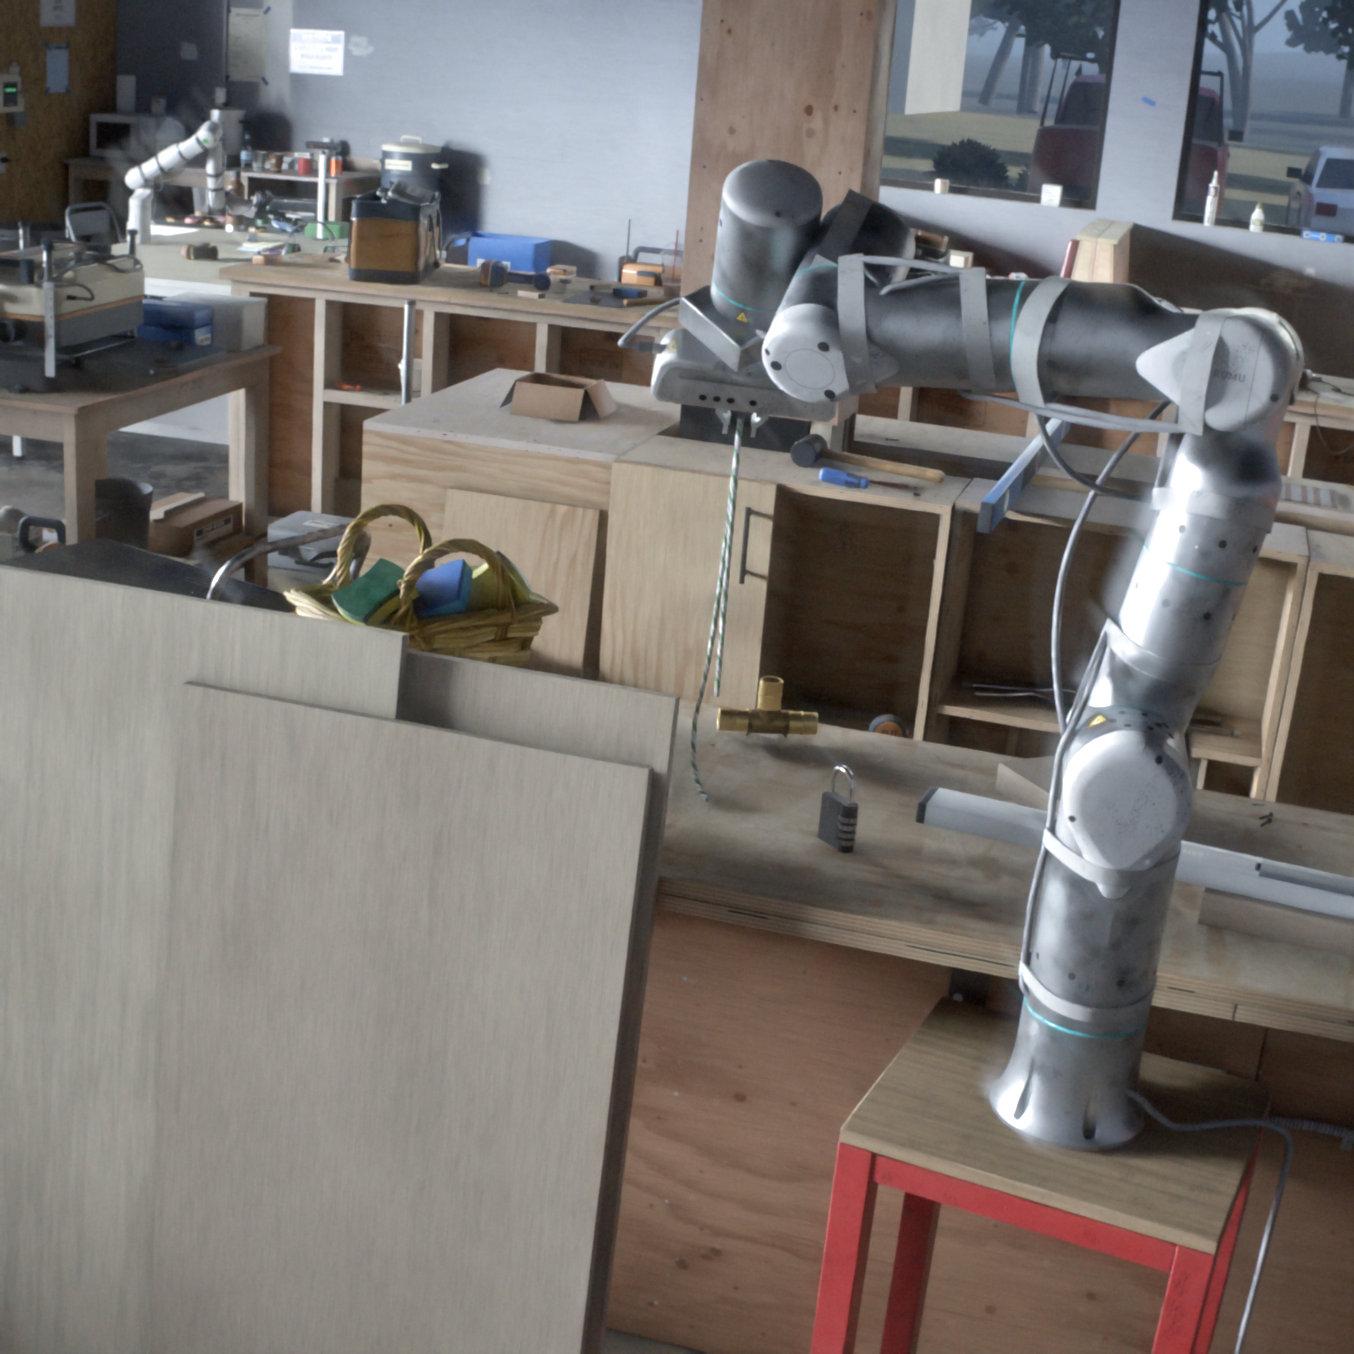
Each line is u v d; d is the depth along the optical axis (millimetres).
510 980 2054
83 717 2172
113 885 2200
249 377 5689
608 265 10622
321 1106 2147
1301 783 3930
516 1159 2089
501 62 10419
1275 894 2006
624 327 6016
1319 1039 2277
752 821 2210
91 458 4932
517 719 2042
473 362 6353
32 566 3995
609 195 10490
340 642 2064
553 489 3965
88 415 4880
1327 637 3818
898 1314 2195
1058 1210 1740
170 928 2164
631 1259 2684
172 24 10906
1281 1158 2342
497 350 6315
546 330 6096
